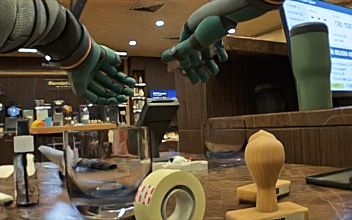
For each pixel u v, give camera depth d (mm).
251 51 818
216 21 357
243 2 331
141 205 229
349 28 934
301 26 617
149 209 221
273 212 244
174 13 5428
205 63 464
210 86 893
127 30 6246
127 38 6831
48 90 7734
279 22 6197
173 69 1044
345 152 510
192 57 451
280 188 349
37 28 253
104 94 545
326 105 608
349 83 866
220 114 903
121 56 8582
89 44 413
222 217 297
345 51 893
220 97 907
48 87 7721
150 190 228
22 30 219
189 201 249
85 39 396
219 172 567
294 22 810
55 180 556
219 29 359
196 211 250
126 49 7825
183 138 1007
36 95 7589
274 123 659
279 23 6265
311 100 613
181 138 1018
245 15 340
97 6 4848
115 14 5278
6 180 566
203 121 901
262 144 243
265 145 242
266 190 246
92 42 421
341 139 517
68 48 383
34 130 2790
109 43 7140
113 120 8092
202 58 464
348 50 902
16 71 7412
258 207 249
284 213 241
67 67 410
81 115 7779
